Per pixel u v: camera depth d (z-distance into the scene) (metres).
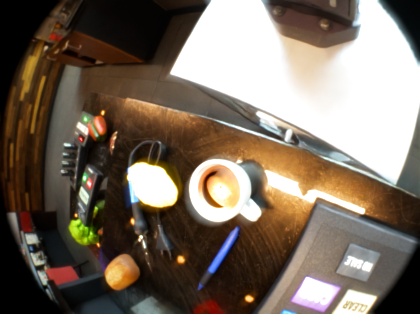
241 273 0.249
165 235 0.309
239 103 0.745
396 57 0.218
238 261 0.252
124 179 0.370
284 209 0.229
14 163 2.728
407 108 0.216
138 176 0.296
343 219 0.170
